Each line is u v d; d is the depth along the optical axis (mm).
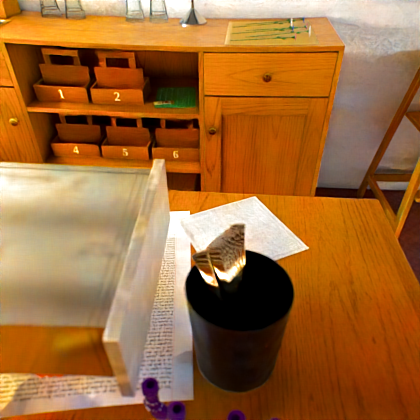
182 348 594
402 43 1829
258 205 885
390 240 789
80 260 446
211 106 1579
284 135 1633
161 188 558
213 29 1654
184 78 1970
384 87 1943
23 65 1645
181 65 1945
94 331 392
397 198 2197
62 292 416
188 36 1567
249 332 432
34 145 1765
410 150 2118
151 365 573
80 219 493
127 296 402
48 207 509
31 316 396
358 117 2035
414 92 1773
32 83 1711
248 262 546
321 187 2295
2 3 1711
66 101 1709
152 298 530
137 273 432
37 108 1664
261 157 1702
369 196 2215
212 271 495
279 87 1512
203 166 1745
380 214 857
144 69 1974
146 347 596
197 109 1653
